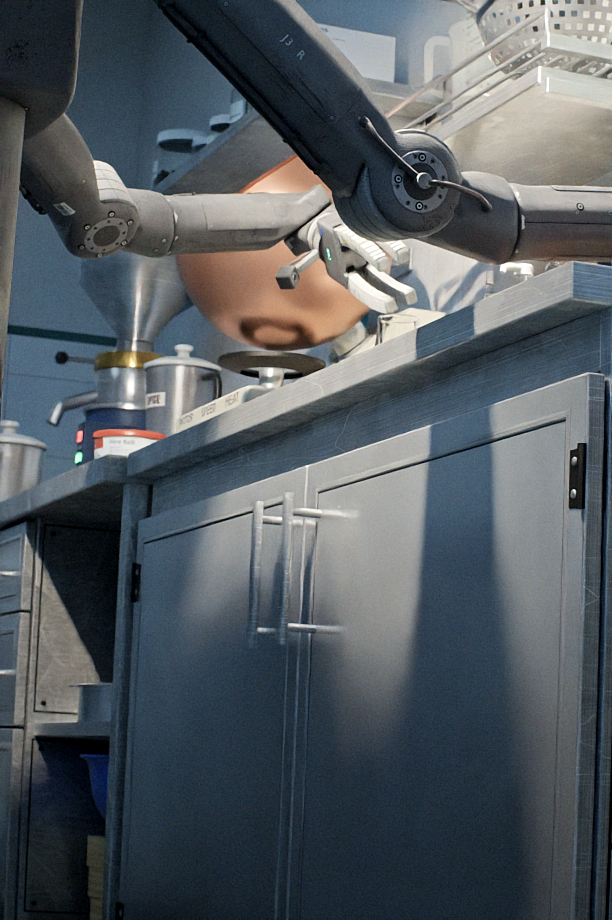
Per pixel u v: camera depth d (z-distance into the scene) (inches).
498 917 70.74
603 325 70.80
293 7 75.98
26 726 132.48
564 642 68.97
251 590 92.58
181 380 155.44
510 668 72.29
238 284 126.15
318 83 75.71
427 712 78.12
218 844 97.72
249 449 102.42
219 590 101.66
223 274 126.37
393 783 80.14
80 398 171.49
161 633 109.44
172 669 107.07
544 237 80.05
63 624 134.46
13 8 75.88
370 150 76.57
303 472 93.05
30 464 154.47
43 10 76.36
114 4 215.45
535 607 71.18
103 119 212.83
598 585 68.57
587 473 69.13
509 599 73.03
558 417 71.21
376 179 76.68
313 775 87.82
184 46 202.84
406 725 79.69
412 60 149.00
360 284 108.55
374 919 80.26
